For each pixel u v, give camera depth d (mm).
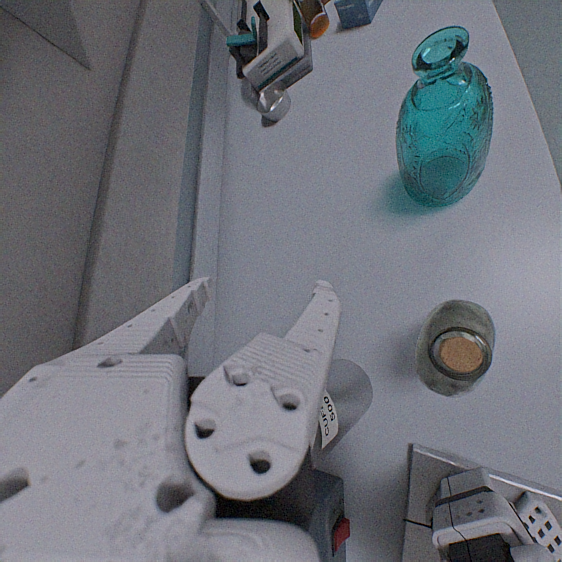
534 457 195
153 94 380
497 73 255
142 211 345
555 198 213
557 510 170
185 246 458
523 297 217
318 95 412
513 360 215
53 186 296
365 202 329
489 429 216
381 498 259
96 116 348
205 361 446
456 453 228
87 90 340
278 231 416
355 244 328
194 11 483
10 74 267
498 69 255
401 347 274
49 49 303
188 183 482
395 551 242
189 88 448
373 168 329
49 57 302
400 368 271
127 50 399
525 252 221
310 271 364
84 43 312
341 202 351
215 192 522
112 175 315
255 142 495
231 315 453
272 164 453
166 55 410
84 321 275
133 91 352
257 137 493
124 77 366
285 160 434
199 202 480
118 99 362
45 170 290
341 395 200
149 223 352
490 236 240
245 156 507
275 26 402
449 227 264
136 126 350
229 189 521
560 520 168
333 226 353
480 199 250
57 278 290
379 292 299
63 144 309
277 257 408
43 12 270
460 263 252
